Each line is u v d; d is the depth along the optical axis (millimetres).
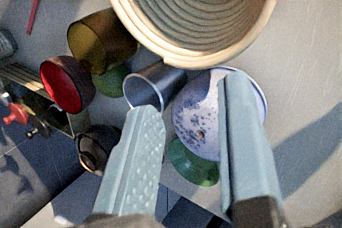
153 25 330
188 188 589
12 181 1117
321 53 308
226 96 100
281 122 381
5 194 1112
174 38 325
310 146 375
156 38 325
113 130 584
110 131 575
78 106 574
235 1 311
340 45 293
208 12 332
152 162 113
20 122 643
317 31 299
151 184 106
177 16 338
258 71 361
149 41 323
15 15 614
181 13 340
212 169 503
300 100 349
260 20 232
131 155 103
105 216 53
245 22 267
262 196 66
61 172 1329
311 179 402
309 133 366
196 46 310
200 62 290
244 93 98
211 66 283
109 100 582
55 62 497
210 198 564
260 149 78
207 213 1695
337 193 390
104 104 601
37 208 1284
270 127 395
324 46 302
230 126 88
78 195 1291
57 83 581
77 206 1248
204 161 508
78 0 478
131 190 95
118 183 95
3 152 1038
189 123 358
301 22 303
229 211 70
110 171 101
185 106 350
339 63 303
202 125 347
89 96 526
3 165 1057
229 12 314
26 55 680
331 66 309
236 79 104
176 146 511
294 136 381
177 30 333
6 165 1068
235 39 270
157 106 432
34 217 1206
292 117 368
